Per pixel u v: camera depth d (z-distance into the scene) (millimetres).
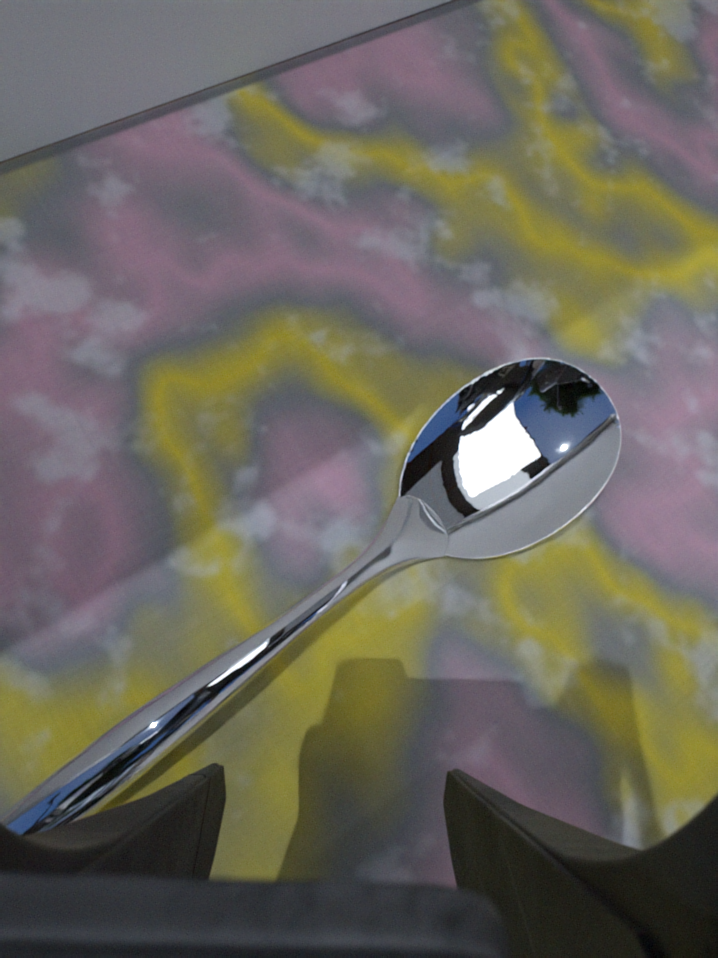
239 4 247
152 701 181
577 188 289
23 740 192
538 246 276
